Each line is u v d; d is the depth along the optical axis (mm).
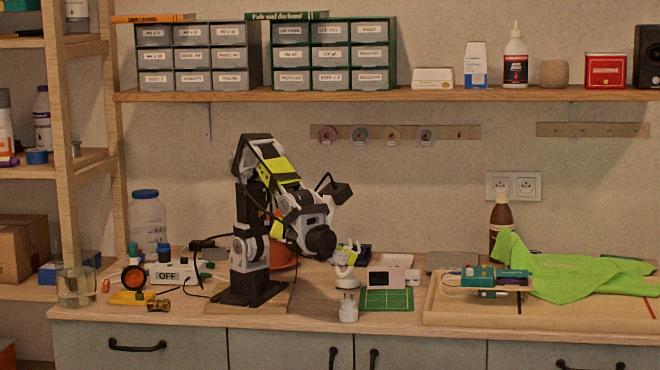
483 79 2331
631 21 2353
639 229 2464
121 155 2663
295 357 2084
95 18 2612
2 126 2489
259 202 2141
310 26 2354
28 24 2653
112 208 2730
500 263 2461
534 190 2478
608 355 1949
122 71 2637
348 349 2056
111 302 2202
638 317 2009
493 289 2088
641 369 1943
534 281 2209
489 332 1978
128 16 2372
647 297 2137
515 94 2252
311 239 1953
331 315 2099
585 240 2498
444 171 2528
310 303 2183
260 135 2087
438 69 2340
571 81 2414
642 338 1920
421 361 2030
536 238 2522
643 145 2415
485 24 2423
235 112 2602
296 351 2080
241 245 2137
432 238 2576
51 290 2450
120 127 2652
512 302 2129
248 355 2104
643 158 2422
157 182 2692
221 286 2271
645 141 2412
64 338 2184
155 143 2666
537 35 2404
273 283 2257
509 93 2254
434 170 2533
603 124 2407
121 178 2665
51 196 2759
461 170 2519
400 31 2468
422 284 2305
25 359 2901
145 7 2583
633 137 2401
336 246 2051
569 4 2373
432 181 2541
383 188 2570
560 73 2291
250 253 2135
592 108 2419
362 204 2592
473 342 1998
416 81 2355
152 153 2675
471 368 2012
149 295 2254
